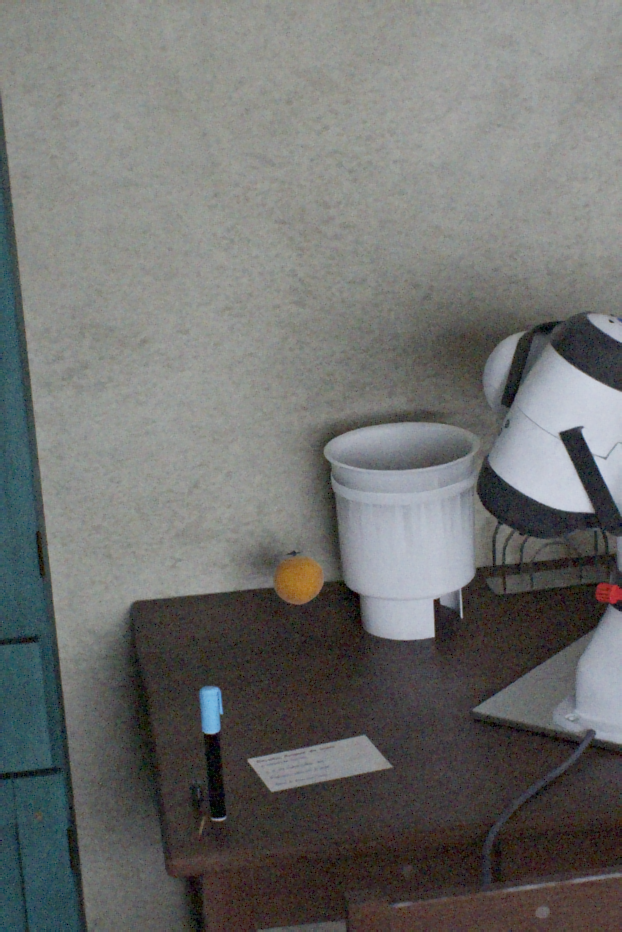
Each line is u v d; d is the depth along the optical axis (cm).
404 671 295.1
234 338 313.0
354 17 302.9
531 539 325.3
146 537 319.4
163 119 304.0
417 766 271.5
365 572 301.0
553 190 311.9
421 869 263.2
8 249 268.3
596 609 308.9
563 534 243.7
